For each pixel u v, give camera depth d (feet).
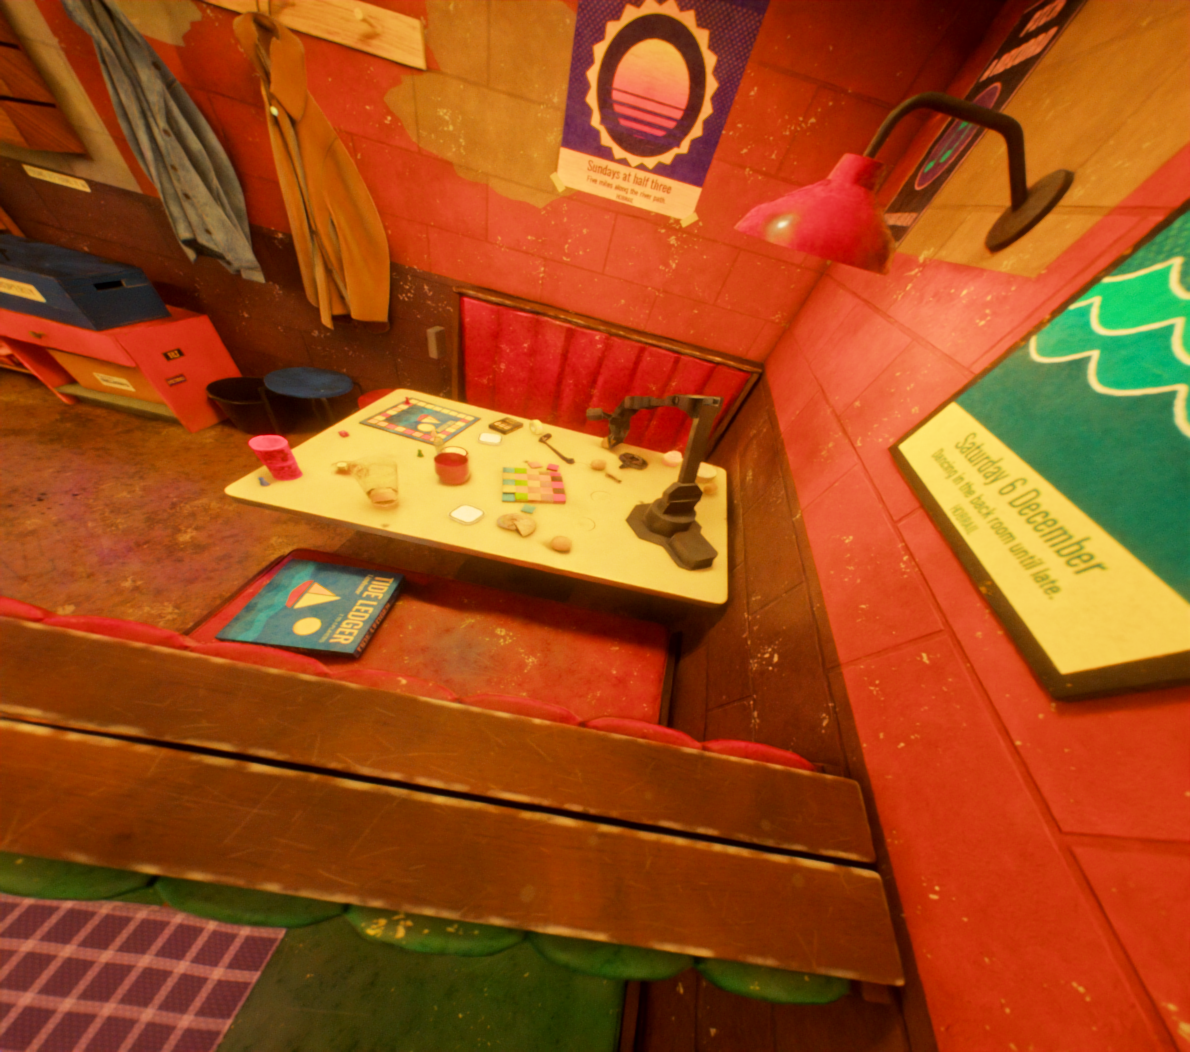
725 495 4.248
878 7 2.876
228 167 4.144
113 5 3.151
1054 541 1.125
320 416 6.797
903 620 1.562
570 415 5.794
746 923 1.066
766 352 5.034
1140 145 1.403
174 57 3.616
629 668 3.477
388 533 2.930
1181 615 0.843
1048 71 2.039
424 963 2.018
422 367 5.963
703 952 1.009
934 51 2.996
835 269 3.944
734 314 4.720
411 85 3.543
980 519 1.365
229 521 5.203
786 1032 1.354
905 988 1.086
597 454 4.281
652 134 3.575
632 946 1.033
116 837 0.930
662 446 6.024
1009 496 1.300
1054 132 1.828
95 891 0.910
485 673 3.166
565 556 3.089
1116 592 0.956
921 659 1.424
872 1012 1.138
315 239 4.235
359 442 3.545
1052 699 1.032
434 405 4.234
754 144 3.536
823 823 1.289
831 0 2.880
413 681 1.396
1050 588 1.089
